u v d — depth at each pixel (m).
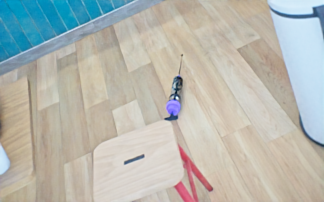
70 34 3.758
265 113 2.345
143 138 1.815
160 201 2.153
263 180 2.030
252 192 2.002
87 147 2.663
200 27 3.234
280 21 1.783
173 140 1.743
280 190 1.958
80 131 2.807
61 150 2.731
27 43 3.697
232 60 2.796
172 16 3.510
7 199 2.567
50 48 3.781
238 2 3.308
